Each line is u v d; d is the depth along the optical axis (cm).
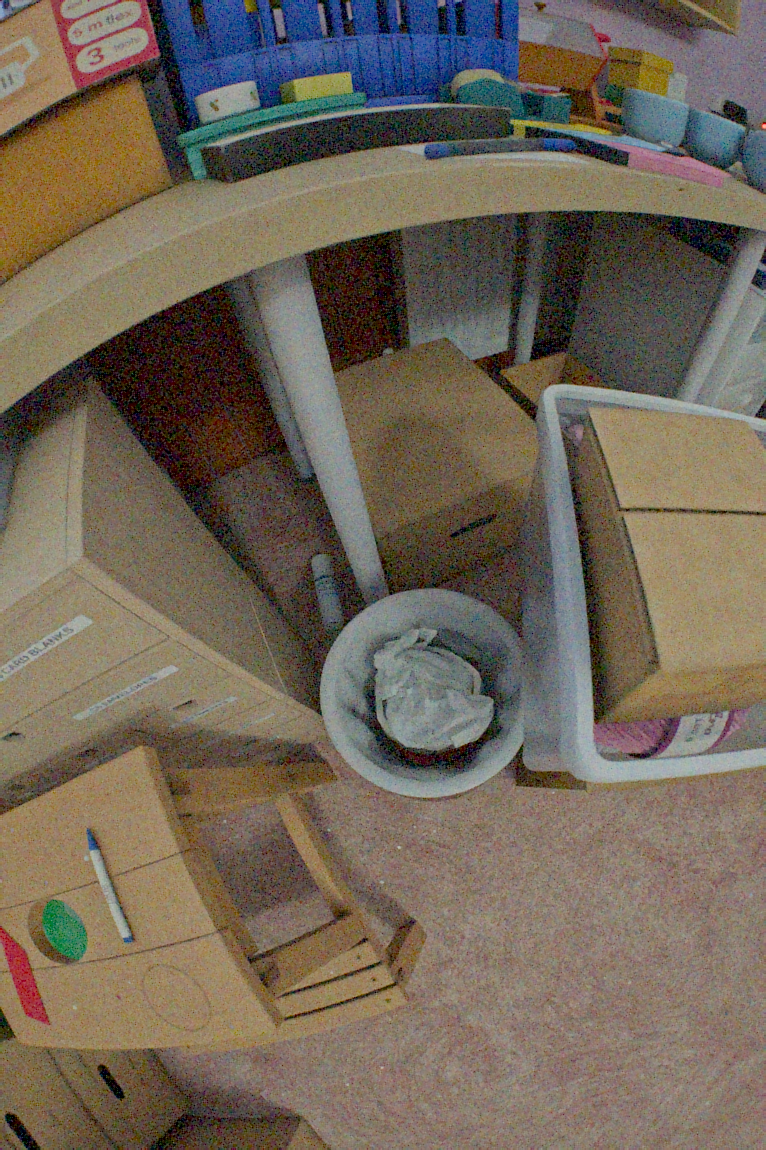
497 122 18.9
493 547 81.7
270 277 20.6
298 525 93.8
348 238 16.6
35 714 24.4
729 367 49.4
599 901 58.6
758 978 44.4
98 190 18.4
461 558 79.4
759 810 60.9
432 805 68.6
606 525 19.9
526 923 58.3
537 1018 49.4
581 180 16.7
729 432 19.5
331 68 17.9
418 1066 46.1
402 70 19.7
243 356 77.4
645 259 50.8
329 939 33.8
